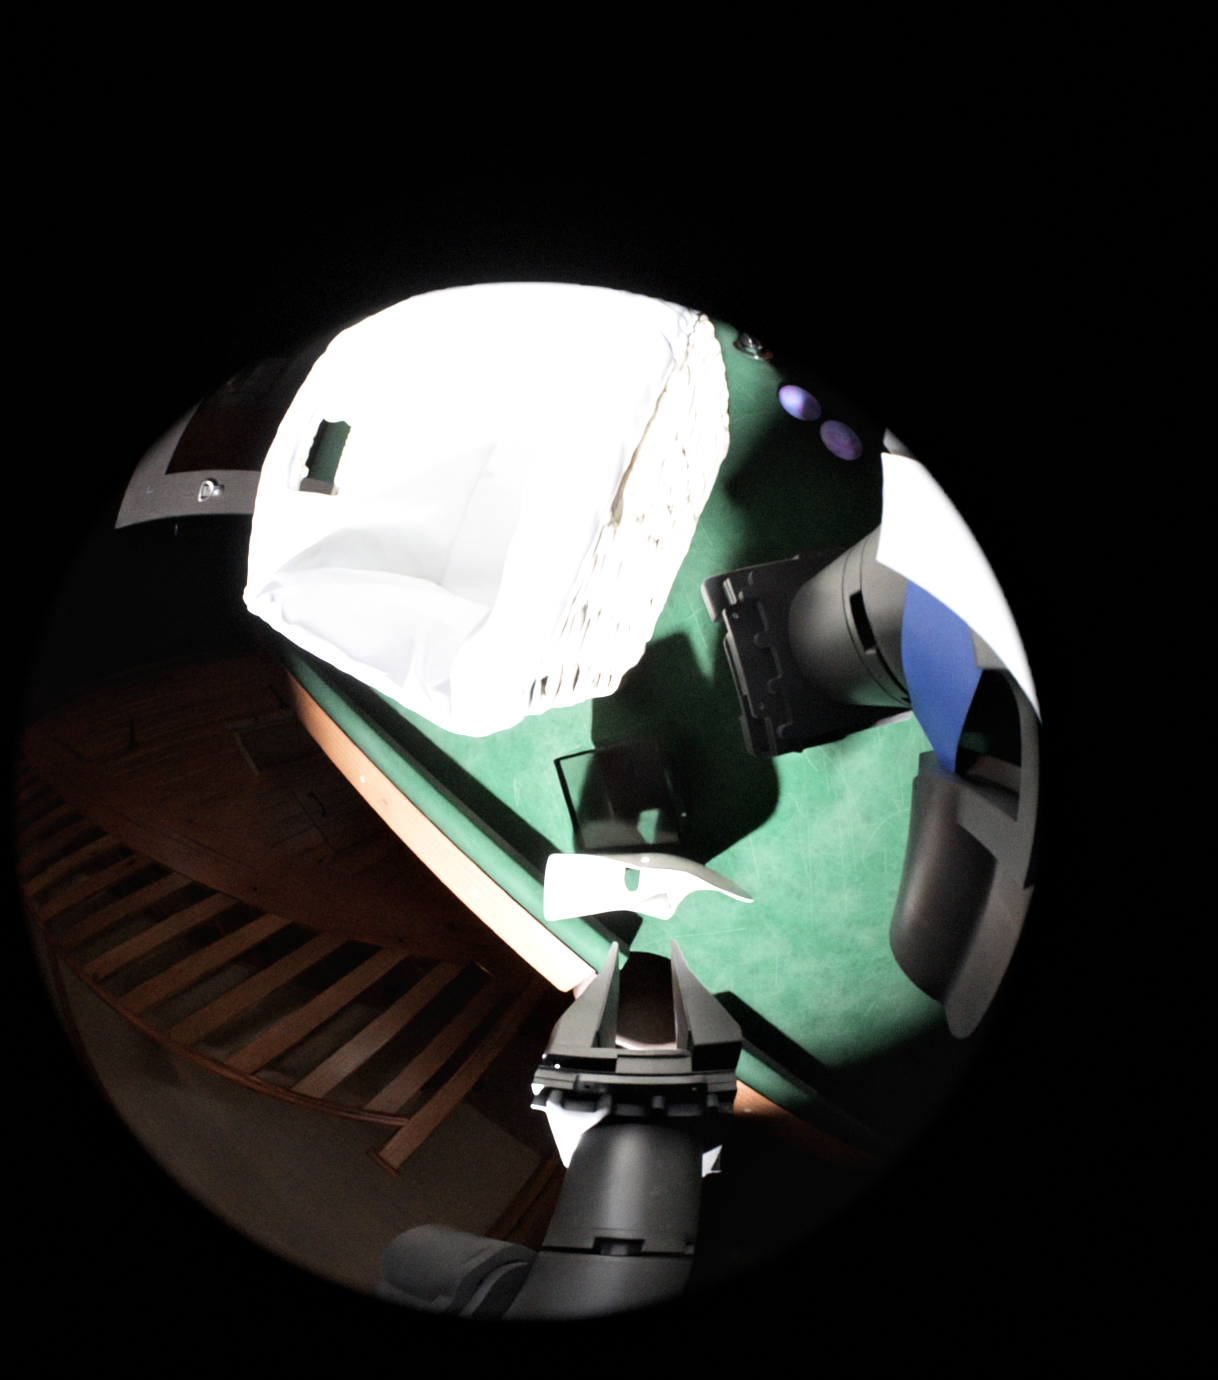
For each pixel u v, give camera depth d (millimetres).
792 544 153
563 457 57
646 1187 63
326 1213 678
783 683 108
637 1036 351
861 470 85
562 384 119
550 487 62
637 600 163
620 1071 100
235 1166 623
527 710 117
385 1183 978
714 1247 761
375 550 219
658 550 147
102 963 490
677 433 86
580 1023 128
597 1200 62
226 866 1067
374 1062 1502
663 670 242
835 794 196
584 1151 88
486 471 224
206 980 1311
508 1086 1690
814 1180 791
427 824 399
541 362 99
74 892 521
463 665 99
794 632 96
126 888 1175
